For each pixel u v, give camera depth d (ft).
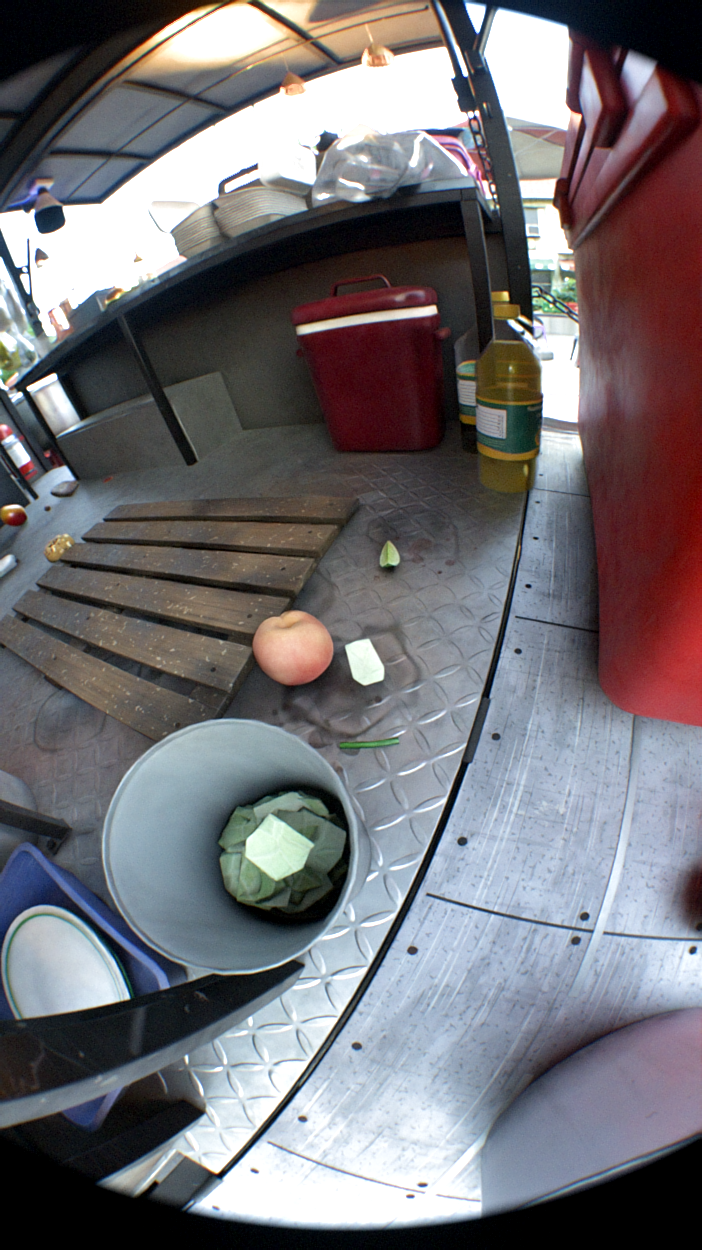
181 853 0.713
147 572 1.851
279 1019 0.525
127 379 3.455
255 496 2.347
